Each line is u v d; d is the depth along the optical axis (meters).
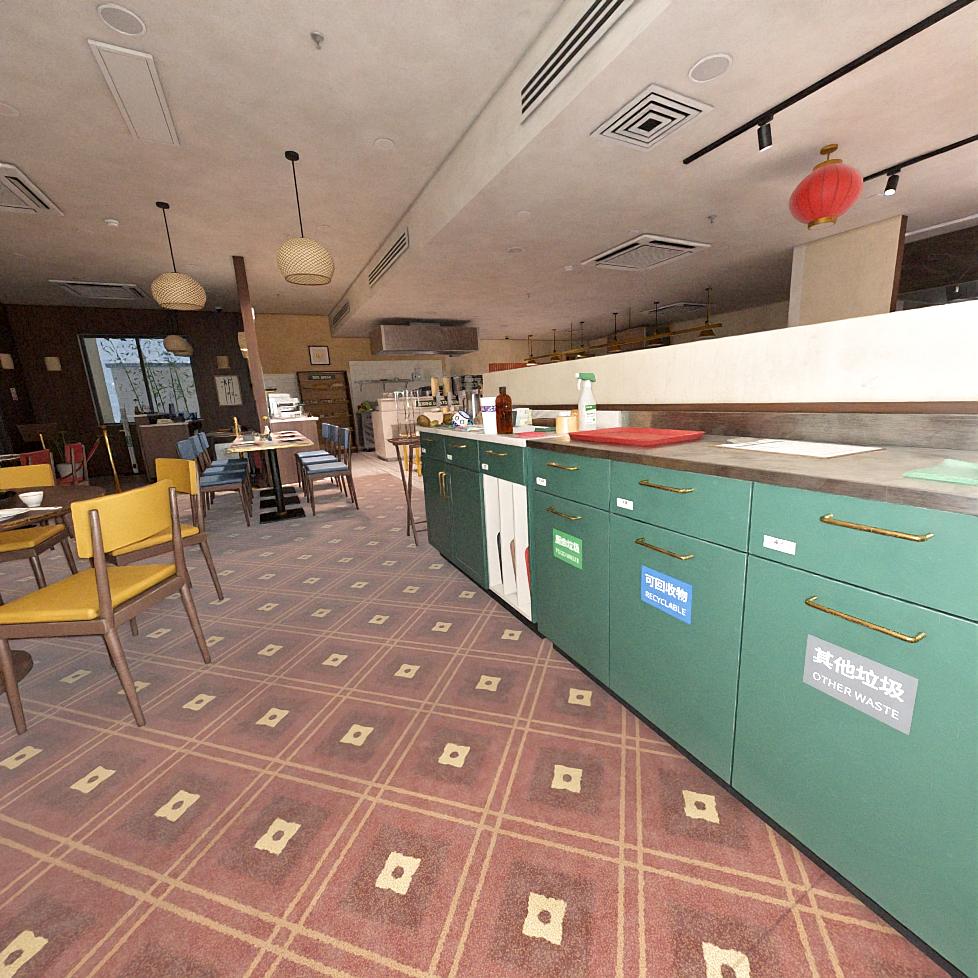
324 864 1.057
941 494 0.663
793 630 0.901
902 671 0.747
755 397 1.417
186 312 8.160
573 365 2.201
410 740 1.427
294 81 2.532
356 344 9.664
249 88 2.569
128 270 5.716
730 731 1.072
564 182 2.996
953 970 0.800
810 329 1.251
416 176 3.688
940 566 0.684
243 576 2.888
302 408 6.809
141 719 1.553
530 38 2.314
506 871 1.020
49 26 2.093
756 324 8.413
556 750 1.357
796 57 1.944
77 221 4.202
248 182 3.642
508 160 2.700
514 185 3.002
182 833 1.153
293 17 2.114
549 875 1.007
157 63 2.349
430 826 1.137
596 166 2.804
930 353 1.037
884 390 1.123
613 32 1.879
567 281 5.714
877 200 3.589
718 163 2.847
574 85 2.124
